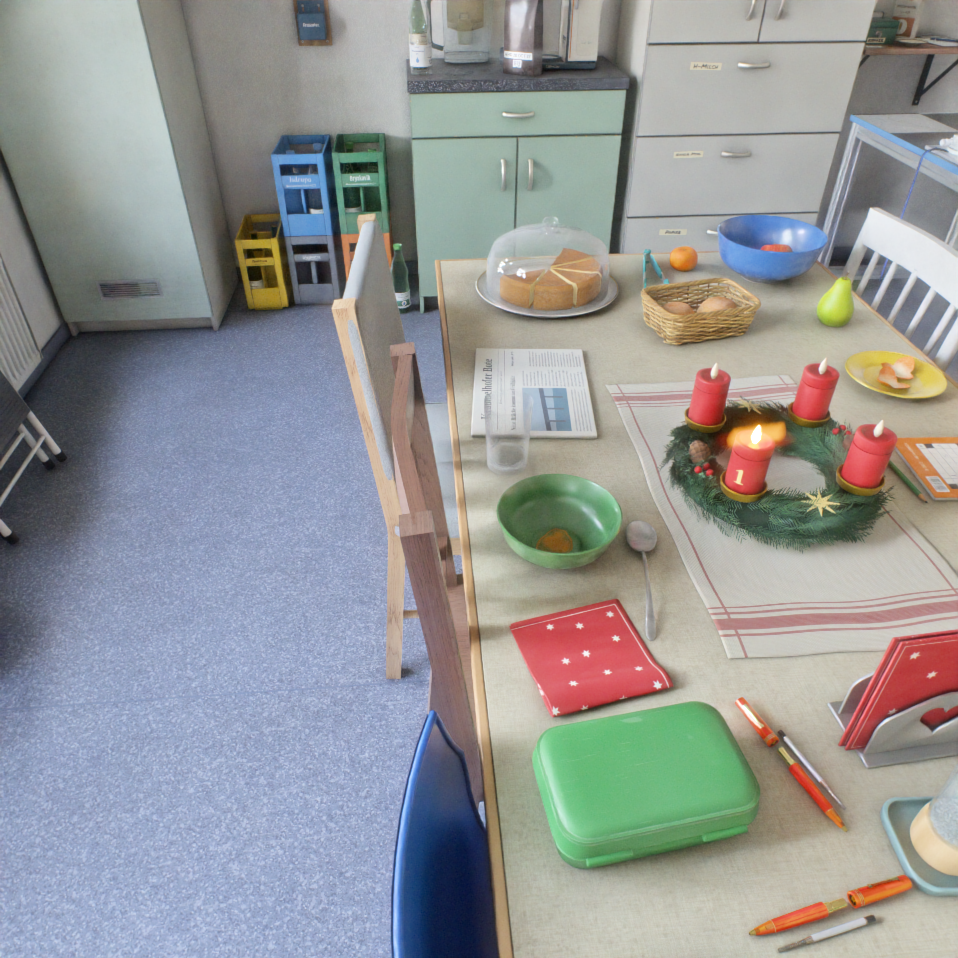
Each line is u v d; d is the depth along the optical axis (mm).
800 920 624
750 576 948
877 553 981
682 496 1074
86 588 1947
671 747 689
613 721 711
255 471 2340
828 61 2725
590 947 616
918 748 755
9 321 2402
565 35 2755
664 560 973
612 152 2857
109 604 1903
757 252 1560
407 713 1650
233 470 2344
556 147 2829
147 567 2008
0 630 1836
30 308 2778
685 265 1695
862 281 1692
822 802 705
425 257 3048
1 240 2608
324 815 1468
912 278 1549
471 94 2694
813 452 1101
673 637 873
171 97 2650
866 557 975
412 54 2676
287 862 1397
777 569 958
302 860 1400
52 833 1440
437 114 2725
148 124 2583
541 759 685
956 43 2957
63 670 1742
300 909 1332
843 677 828
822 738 768
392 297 1492
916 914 636
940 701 709
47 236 2784
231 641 1809
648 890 651
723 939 621
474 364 1378
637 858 673
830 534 967
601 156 2863
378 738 1602
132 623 1854
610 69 2813
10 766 1550
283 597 1922
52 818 1463
